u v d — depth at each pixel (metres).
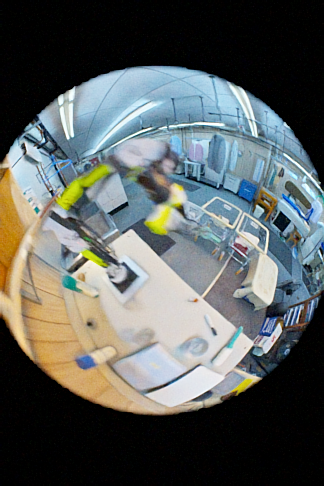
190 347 0.249
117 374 0.148
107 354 0.201
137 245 0.654
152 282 0.497
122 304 0.435
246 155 1.475
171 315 0.382
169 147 0.135
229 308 0.908
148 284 0.492
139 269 0.531
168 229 0.235
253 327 0.573
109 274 0.375
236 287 1.055
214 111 0.580
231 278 1.157
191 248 1.576
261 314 0.637
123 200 2.413
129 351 0.269
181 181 3.276
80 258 0.631
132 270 0.516
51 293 0.287
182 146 3.056
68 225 0.160
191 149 2.458
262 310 0.668
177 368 0.164
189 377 0.118
